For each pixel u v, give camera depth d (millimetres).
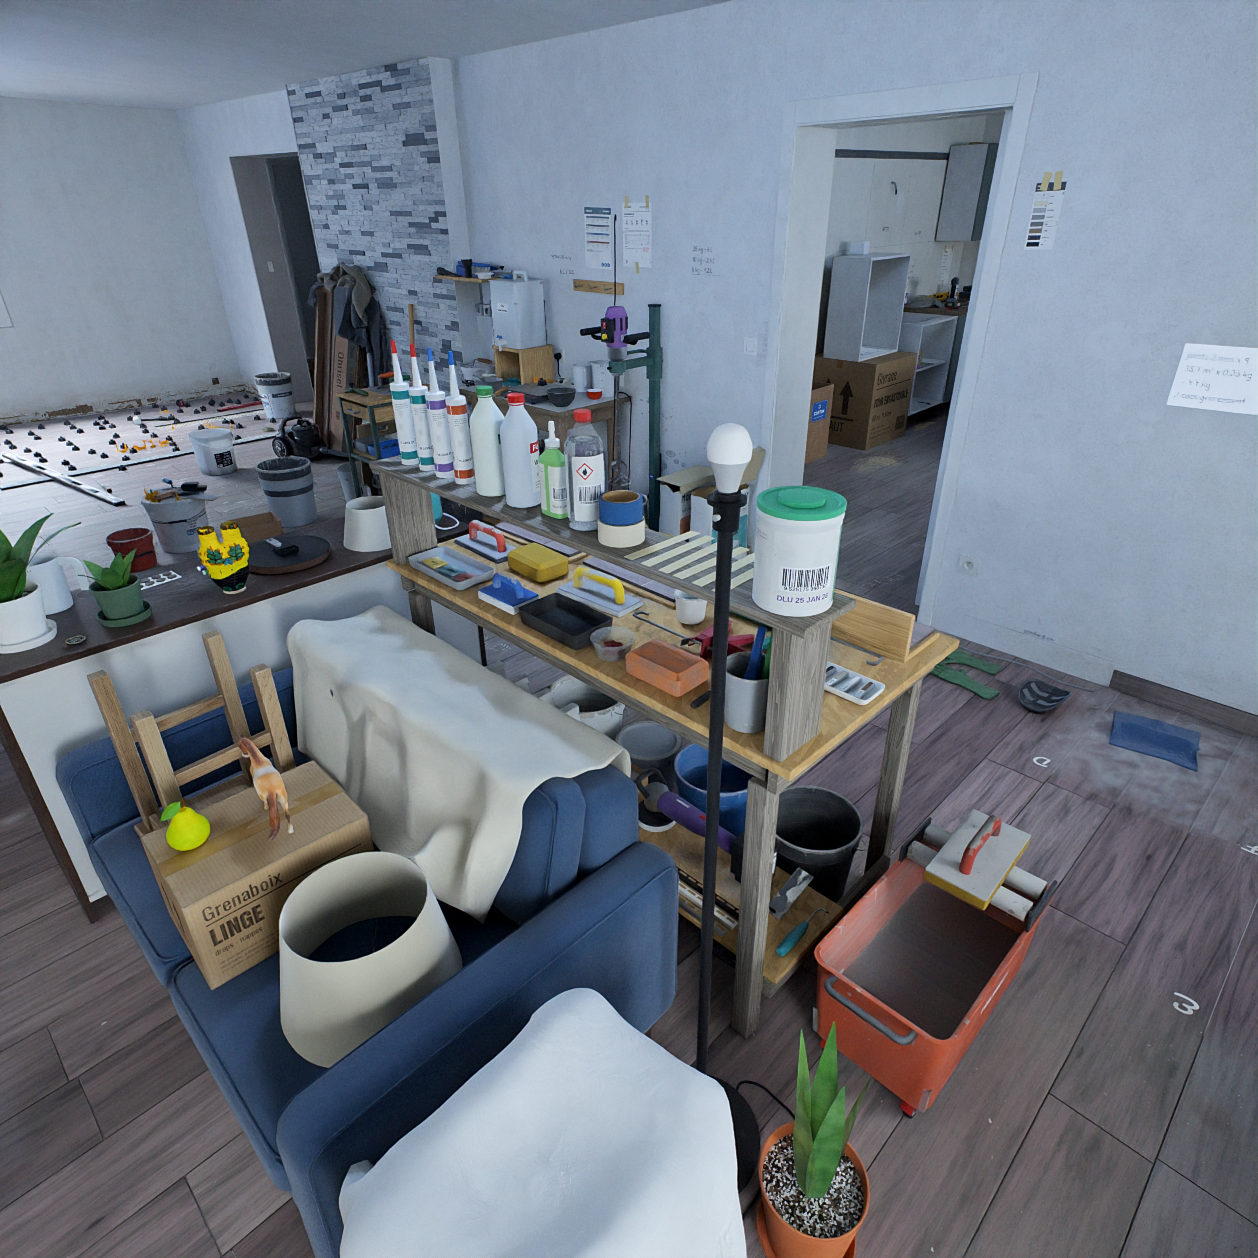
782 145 3468
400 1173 1034
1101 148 2714
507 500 1903
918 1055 1633
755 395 4011
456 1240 969
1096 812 2623
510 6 3470
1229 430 2727
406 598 2678
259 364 8159
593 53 4011
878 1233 1580
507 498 1900
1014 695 3234
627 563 1604
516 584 2069
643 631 1972
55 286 7284
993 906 2041
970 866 1834
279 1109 1375
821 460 6161
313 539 2607
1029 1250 1558
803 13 3241
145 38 4200
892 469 5928
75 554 4665
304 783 1776
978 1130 1747
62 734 2072
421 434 2121
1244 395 2669
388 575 2599
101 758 1978
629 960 1607
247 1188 1668
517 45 4336
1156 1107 1793
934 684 3313
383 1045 1285
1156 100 2580
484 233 5043
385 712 1795
